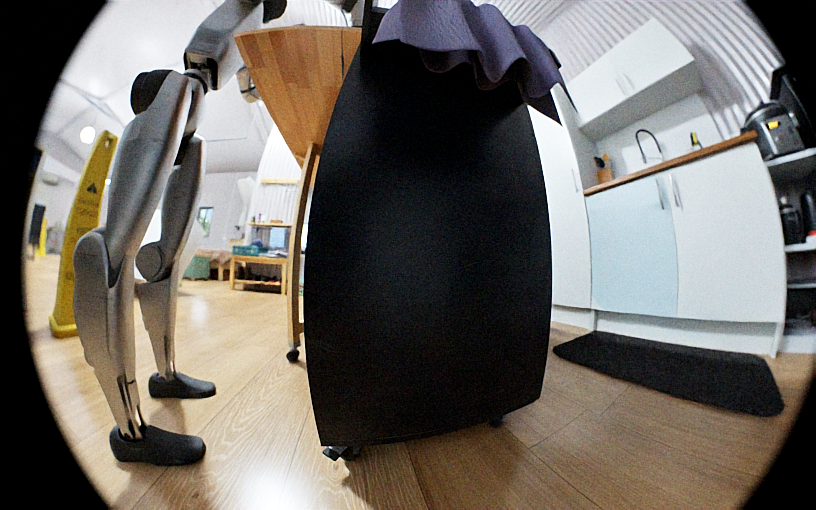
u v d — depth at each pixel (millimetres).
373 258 253
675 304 457
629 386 335
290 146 654
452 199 297
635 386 322
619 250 777
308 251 228
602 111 870
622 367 431
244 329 753
